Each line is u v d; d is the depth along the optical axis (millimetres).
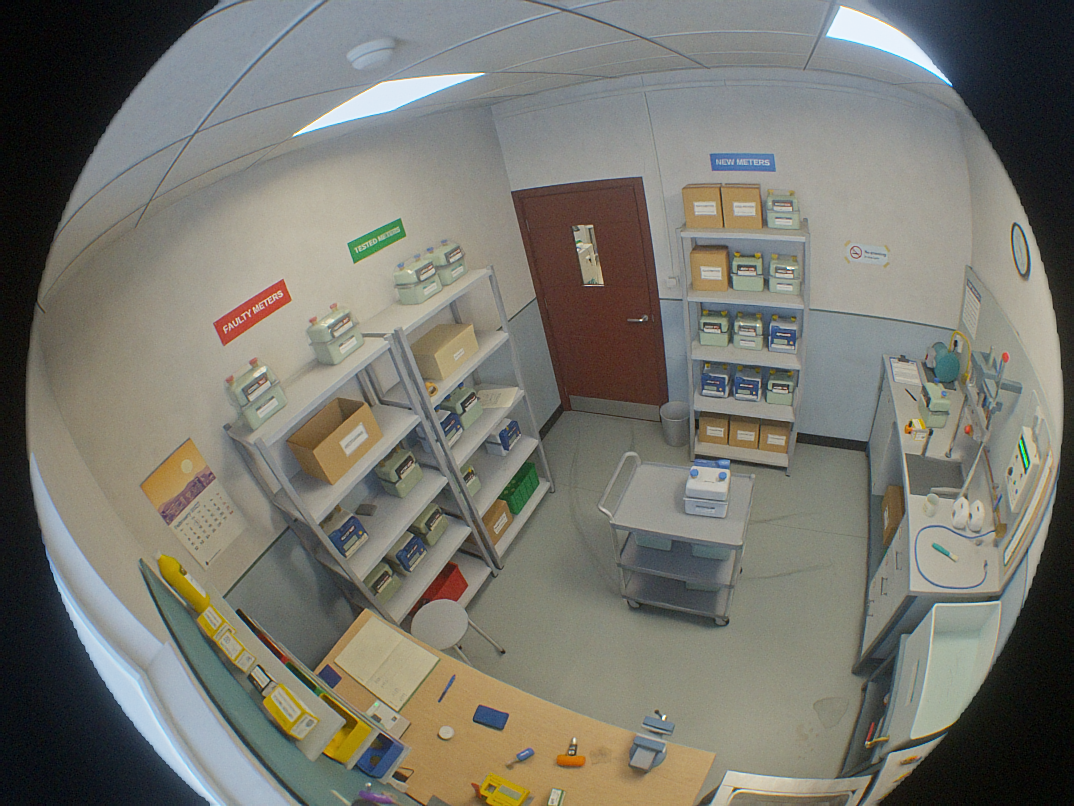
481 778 1161
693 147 2466
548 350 4035
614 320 3557
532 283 3689
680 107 2334
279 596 1954
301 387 1810
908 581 1315
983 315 1603
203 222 1422
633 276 3249
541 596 2768
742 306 2961
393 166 2285
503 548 3015
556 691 2198
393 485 2298
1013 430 1184
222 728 453
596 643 2410
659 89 2297
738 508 2006
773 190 2217
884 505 2342
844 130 1886
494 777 1135
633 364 3710
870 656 1602
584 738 1245
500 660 2427
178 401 1463
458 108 2476
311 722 741
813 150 2082
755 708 1814
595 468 3654
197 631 933
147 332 1290
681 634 2326
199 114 525
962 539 1302
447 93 1690
